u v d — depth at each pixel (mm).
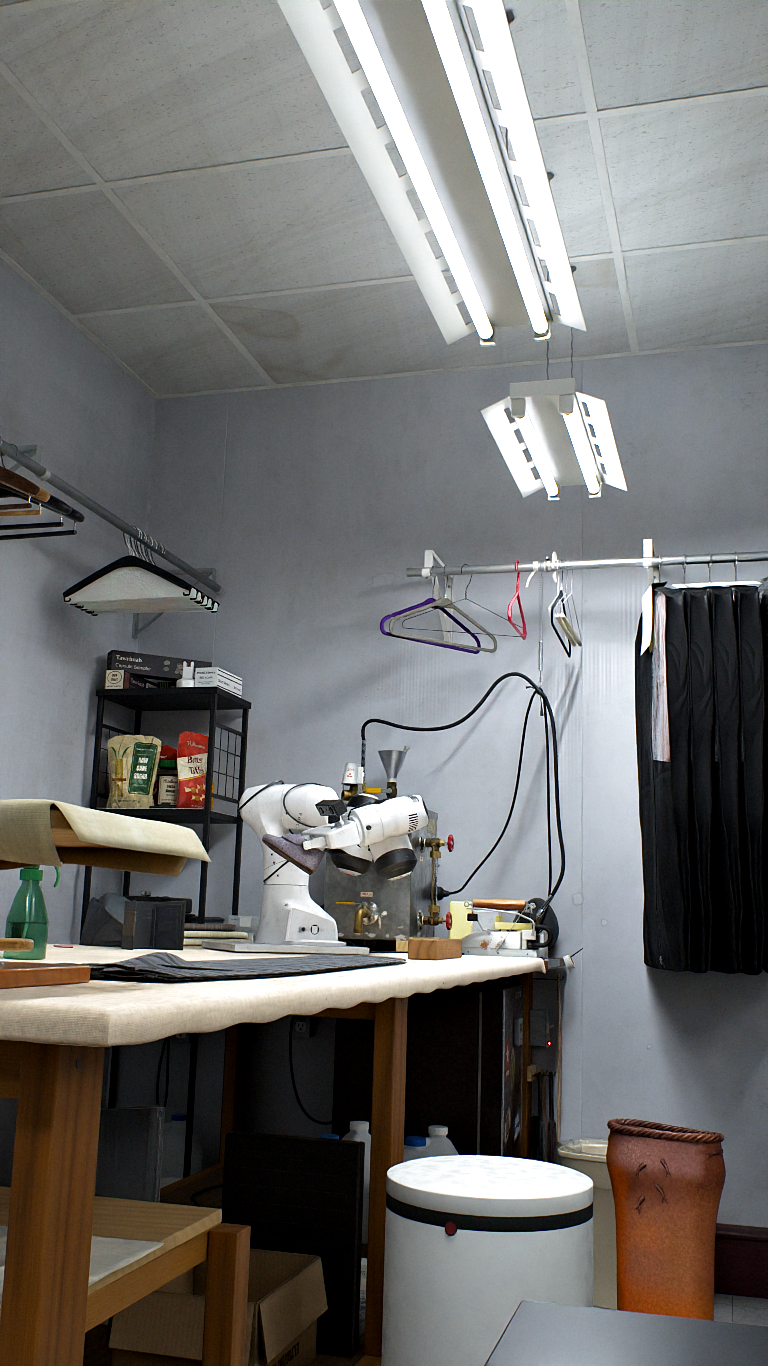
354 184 3097
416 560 4025
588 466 3167
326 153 2968
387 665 3982
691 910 3044
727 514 3779
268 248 3406
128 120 2874
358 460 4150
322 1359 2064
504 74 1749
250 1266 2121
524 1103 3506
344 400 4208
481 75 1777
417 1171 1817
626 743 3728
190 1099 3556
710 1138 2903
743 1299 3312
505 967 2742
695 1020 3524
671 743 3128
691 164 2971
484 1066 3150
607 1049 3573
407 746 3912
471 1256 1683
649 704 3443
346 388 4215
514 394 2856
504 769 3814
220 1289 1483
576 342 3894
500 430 3002
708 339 3845
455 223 2152
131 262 3501
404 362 4072
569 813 3734
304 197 3160
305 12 1641
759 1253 3350
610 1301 3185
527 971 3024
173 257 3468
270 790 3067
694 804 3079
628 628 3794
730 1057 3480
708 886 3038
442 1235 1703
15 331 3550
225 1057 3769
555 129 2857
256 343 3971
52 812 1134
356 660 4014
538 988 3659
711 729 3110
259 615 4139
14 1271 1081
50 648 3696
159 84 2745
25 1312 1071
